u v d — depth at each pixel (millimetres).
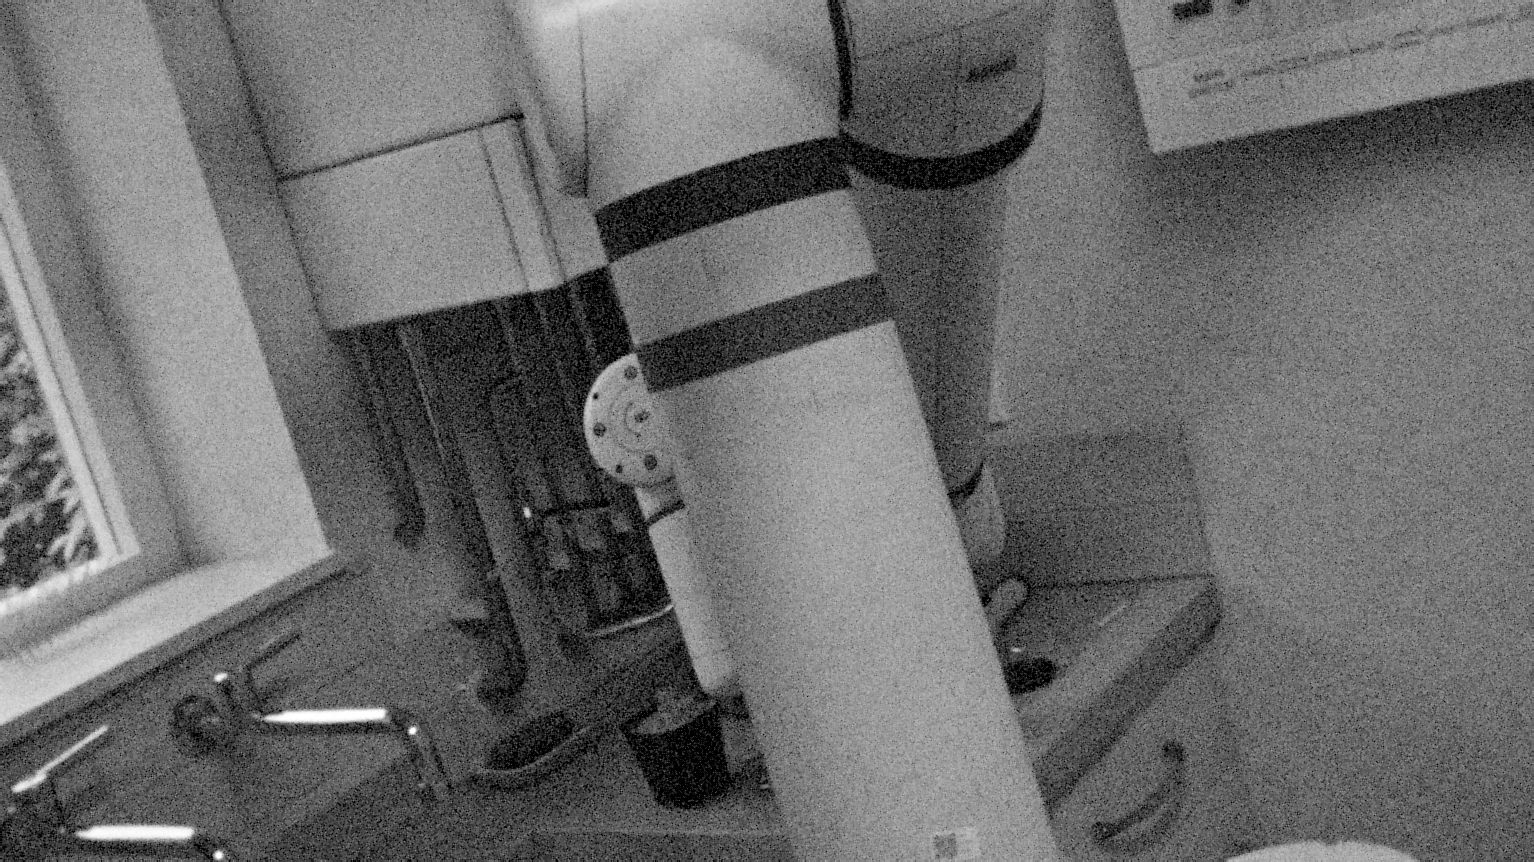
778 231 963
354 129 1774
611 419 1455
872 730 968
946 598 985
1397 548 1828
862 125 1072
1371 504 1828
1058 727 1675
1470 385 1744
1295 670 1923
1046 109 1878
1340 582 1869
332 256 1839
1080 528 1997
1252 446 1873
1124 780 1785
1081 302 1922
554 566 2044
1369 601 1859
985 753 984
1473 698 1834
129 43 1784
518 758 1897
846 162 1110
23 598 1746
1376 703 1888
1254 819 2000
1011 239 1941
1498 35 1548
